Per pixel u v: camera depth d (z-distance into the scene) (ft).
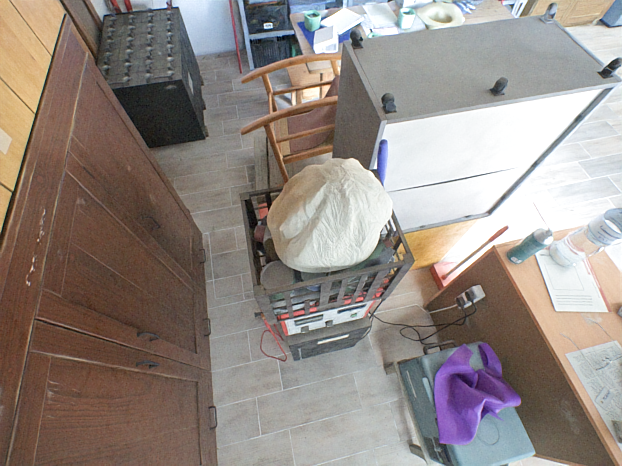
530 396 4.162
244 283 7.226
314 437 5.786
